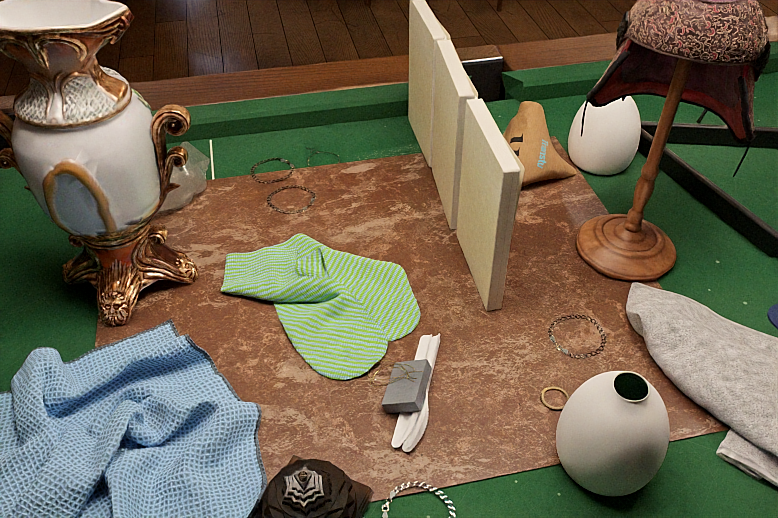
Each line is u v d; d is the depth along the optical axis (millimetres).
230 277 947
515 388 819
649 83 951
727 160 1151
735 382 779
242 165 1142
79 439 741
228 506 708
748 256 984
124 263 890
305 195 1082
